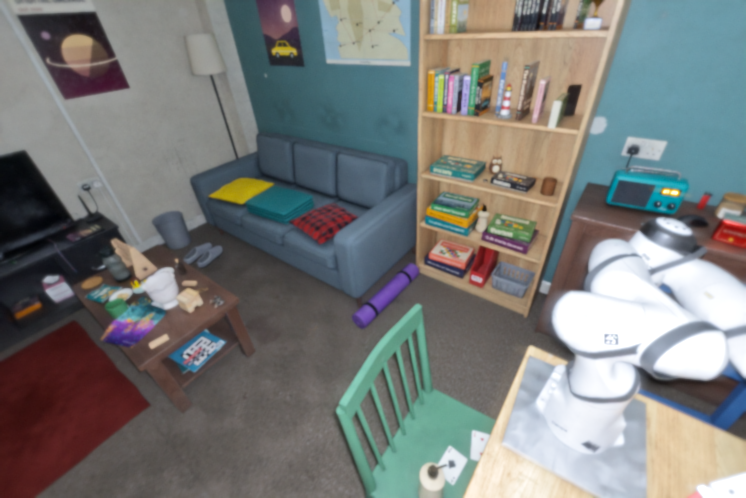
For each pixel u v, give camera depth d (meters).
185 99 2.787
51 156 2.234
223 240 2.965
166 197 2.909
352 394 0.770
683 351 0.522
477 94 1.587
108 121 2.421
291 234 2.187
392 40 1.967
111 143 2.476
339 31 2.151
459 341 1.923
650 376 1.659
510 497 0.687
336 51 2.242
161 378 1.507
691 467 0.710
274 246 2.386
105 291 1.792
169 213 2.912
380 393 1.690
